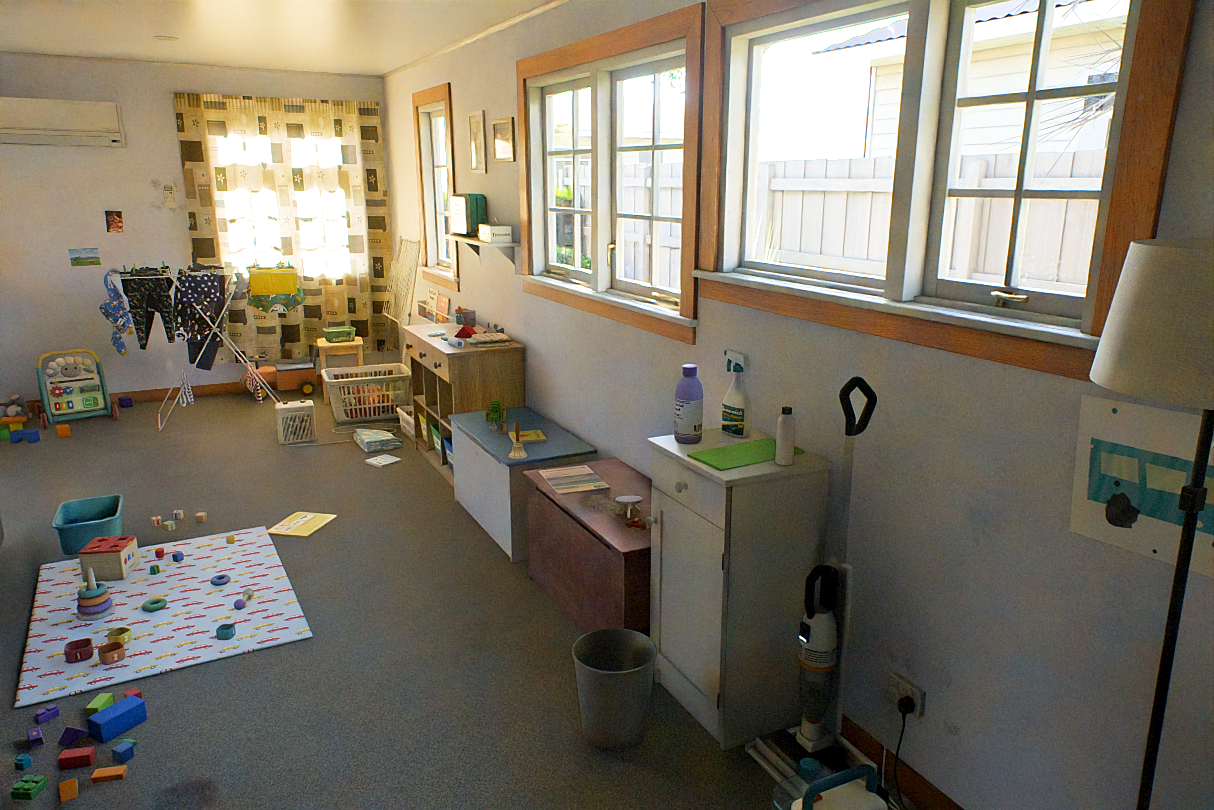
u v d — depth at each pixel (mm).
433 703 2863
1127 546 1792
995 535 2081
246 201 6578
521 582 3709
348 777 2518
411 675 3022
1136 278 1355
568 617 3416
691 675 2725
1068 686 1955
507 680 2991
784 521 2533
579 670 2596
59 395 5992
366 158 6888
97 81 6085
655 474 2770
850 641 2595
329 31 4781
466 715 2800
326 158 6729
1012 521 2034
